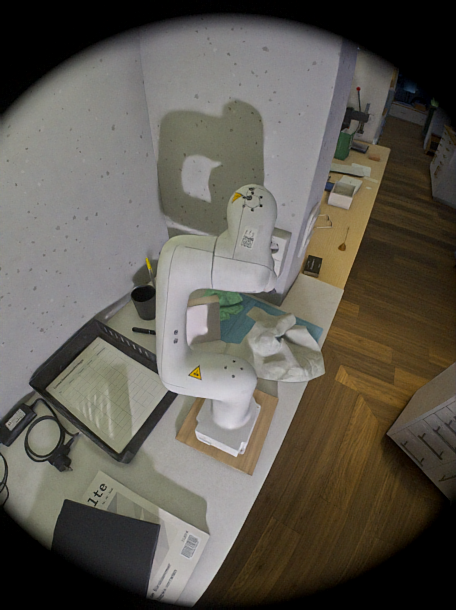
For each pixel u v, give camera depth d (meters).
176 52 0.490
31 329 0.607
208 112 0.563
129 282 0.871
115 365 0.737
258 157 0.583
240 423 0.564
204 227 0.828
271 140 0.541
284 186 0.601
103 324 0.761
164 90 0.570
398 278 2.409
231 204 0.376
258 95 0.487
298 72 0.423
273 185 0.614
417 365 1.820
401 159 4.584
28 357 0.627
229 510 0.530
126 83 0.541
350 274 2.425
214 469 0.584
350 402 1.652
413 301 2.224
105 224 0.685
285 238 0.660
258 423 0.640
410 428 1.272
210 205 0.754
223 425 0.562
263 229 0.356
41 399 0.658
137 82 0.564
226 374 0.422
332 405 1.641
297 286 0.961
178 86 0.548
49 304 0.628
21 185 0.454
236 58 0.452
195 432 0.567
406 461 1.408
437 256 2.659
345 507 1.273
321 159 0.549
